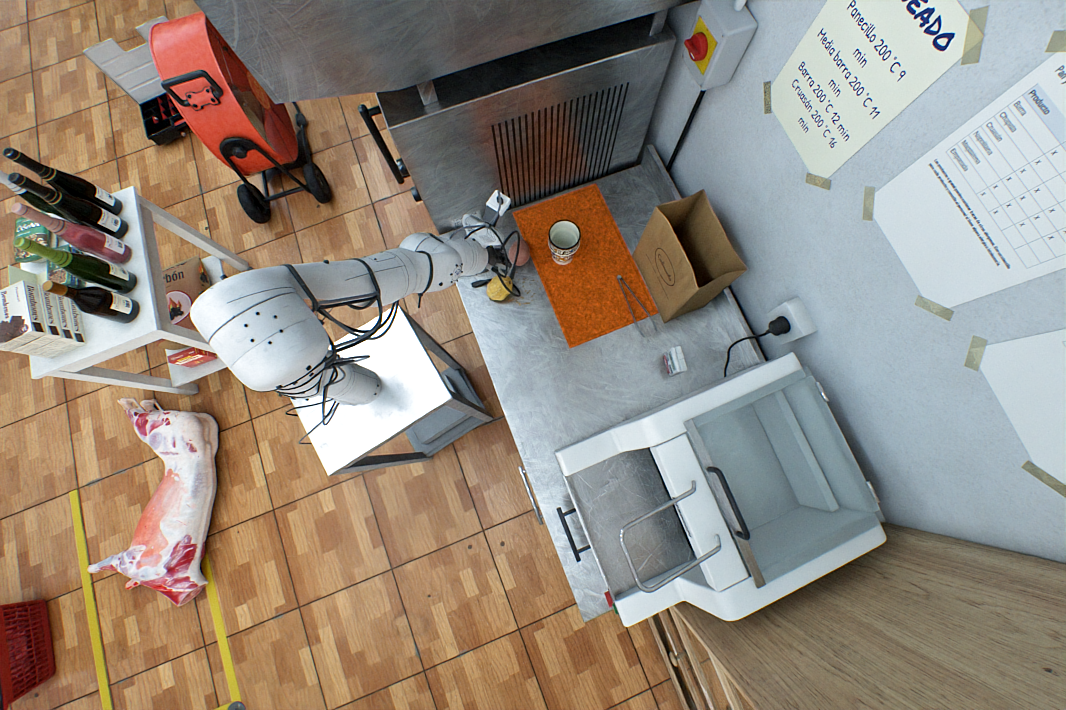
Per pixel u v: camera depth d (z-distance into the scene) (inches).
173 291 69.73
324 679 66.94
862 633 23.09
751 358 41.52
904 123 21.52
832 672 21.37
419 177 37.01
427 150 34.34
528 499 73.96
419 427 66.75
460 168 38.07
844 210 27.20
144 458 74.26
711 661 29.33
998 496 23.83
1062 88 15.34
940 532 28.83
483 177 40.62
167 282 70.04
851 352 31.18
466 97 31.44
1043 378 19.54
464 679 67.37
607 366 43.38
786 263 34.52
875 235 25.70
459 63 27.92
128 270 54.96
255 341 13.92
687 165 43.06
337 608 69.41
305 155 86.97
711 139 37.69
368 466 46.55
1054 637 17.65
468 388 72.24
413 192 42.54
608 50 32.70
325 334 16.09
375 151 89.27
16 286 47.67
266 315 14.16
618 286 45.15
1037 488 21.56
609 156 45.60
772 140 30.85
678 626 37.47
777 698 21.29
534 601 70.24
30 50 95.00
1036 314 18.96
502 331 44.04
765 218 34.91
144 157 88.41
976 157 18.95
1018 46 16.11
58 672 66.20
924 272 23.47
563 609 70.08
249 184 75.09
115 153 88.61
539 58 32.39
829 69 24.29
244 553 71.04
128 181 87.03
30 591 68.86
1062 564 21.28
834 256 29.44
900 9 19.54
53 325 49.09
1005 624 19.43
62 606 68.46
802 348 36.51
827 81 24.72
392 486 74.04
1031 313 19.14
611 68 33.60
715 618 31.02
